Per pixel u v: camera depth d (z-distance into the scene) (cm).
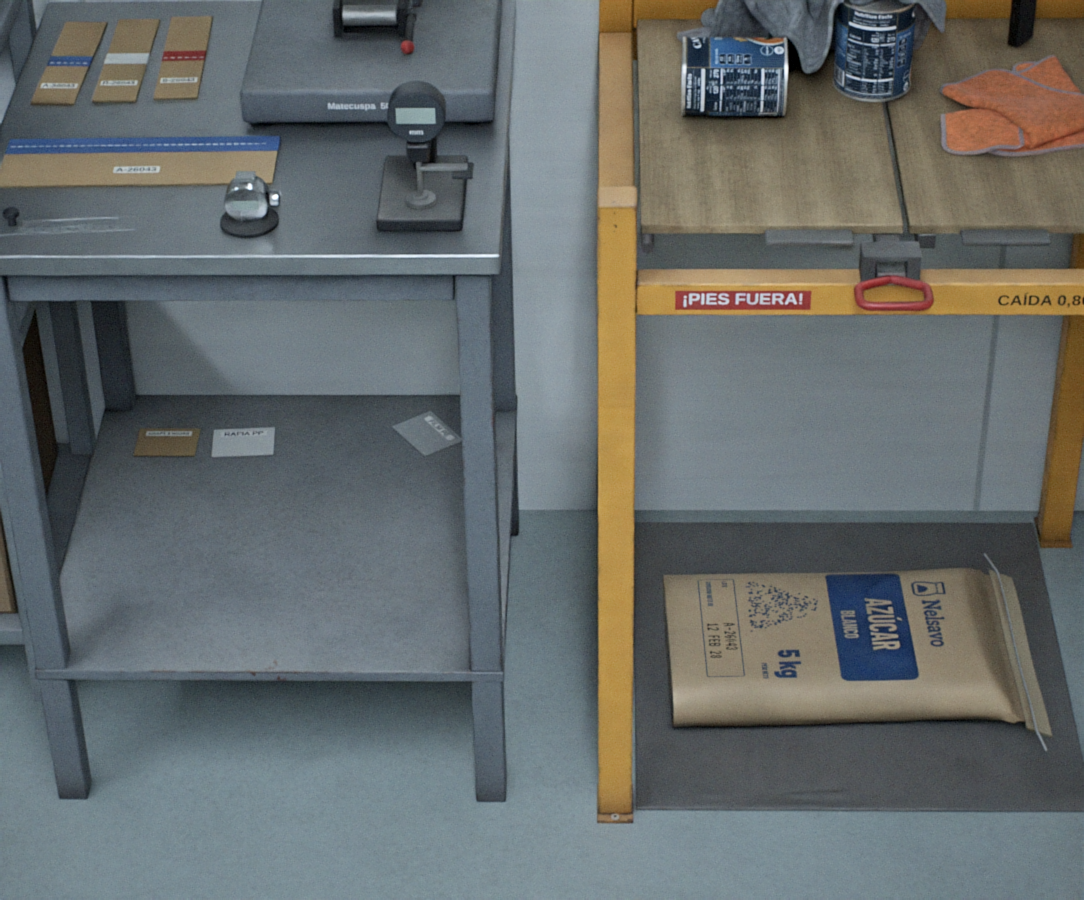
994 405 348.1
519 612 343.1
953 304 266.8
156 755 322.3
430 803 314.5
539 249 335.5
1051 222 268.1
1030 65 295.1
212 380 349.5
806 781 315.4
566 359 345.7
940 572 336.4
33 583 295.7
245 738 324.5
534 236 334.4
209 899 302.3
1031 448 352.2
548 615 342.5
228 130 288.3
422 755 321.3
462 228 270.1
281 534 323.2
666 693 328.9
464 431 281.1
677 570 348.7
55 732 309.4
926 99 289.7
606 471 281.0
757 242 333.9
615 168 282.6
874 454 353.5
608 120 291.2
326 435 339.9
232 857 307.8
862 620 328.7
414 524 324.3
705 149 281.6
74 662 304.4
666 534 355.1
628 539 286.5
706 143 282.6
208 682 333.1
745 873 303.9
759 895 301.0
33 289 272.7
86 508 328.3
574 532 356.7
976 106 285.9
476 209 273.5
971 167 277.4
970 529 354.6
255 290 272.0
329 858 307.3
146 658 304.7
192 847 309.2
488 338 273.7
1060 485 346.7
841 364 344.8
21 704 330.4
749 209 271.3
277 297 272.4
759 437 352.4
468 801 314.6
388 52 291.9
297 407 345.2
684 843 308.1
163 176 279.8
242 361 347.5
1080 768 316.2
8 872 306.5
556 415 351.2
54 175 280.5
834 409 349.3
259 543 321.8
